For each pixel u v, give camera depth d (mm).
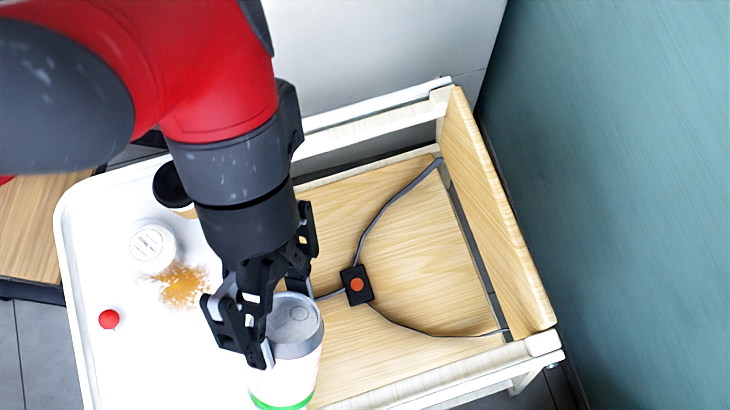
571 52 1081
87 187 953
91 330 893
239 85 417
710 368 916
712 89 749
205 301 487
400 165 1199
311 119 978
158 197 843
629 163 988
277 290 1126
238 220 472
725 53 711
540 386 1571
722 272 826
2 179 1136
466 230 1697
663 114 862
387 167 1198
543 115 1277
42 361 1595
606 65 977
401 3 1122
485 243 1014
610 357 1272
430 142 1778
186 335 890
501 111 1528
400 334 1101
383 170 1196
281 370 568
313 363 585
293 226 505
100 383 870
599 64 998
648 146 921
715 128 762
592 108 1061
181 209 861
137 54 326
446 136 1052
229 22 391
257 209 472
